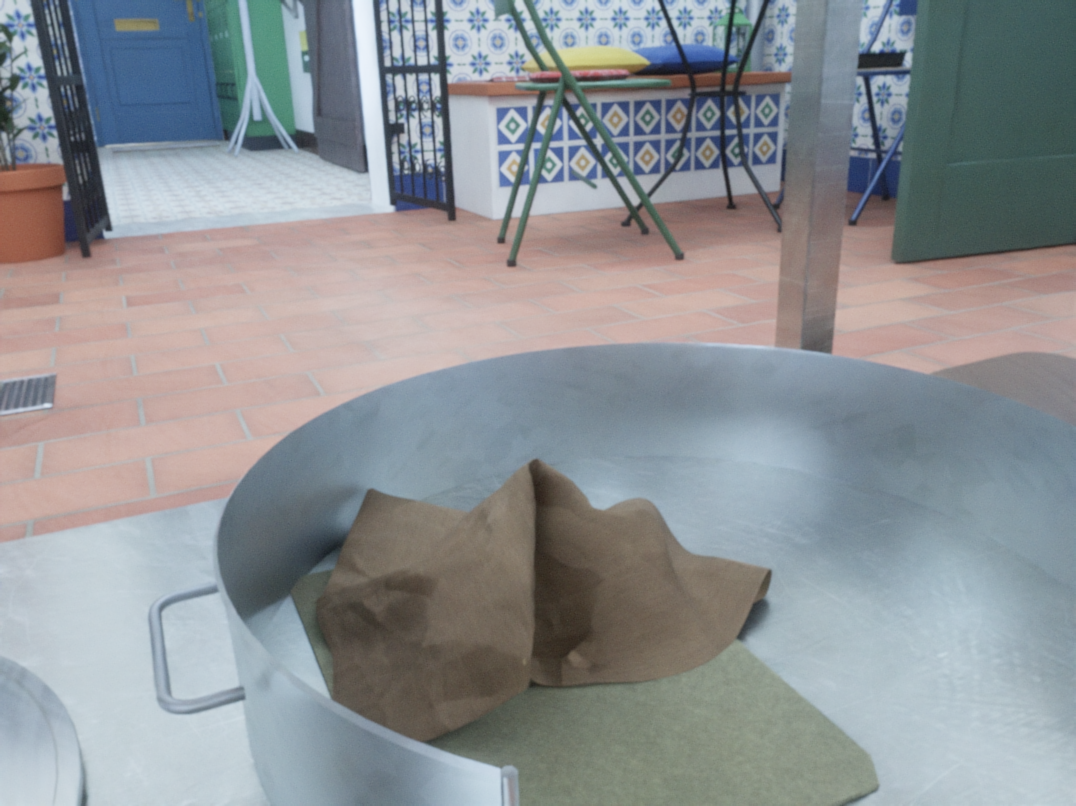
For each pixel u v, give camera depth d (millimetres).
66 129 2548
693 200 3486
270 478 532
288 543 558
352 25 4634
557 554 508
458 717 431
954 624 512
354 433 615
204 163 5582
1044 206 2395
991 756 415
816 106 778
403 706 442
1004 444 580
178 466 1253
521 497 489
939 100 2187
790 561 581
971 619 516
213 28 6774
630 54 3242
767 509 649
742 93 2818
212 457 1279
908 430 642
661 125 3351
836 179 807
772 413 705
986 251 2381
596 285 2199
